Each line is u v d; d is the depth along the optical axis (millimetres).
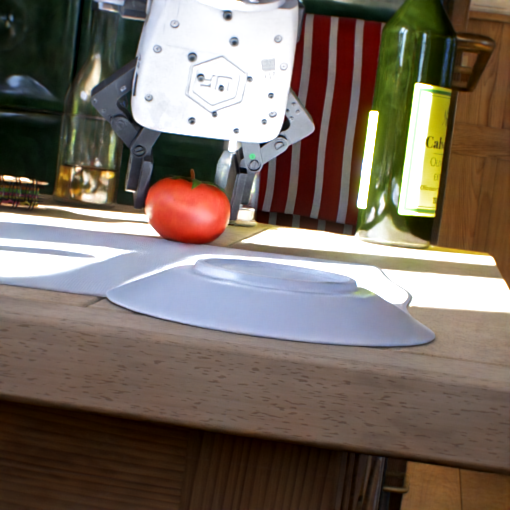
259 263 706
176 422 581
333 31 1792
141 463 669
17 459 676
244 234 1194
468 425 565
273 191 1820
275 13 940
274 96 971
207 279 641
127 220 1185
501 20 5925
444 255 1244
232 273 644
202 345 577
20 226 987
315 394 571
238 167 1022
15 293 645
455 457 566
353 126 1792
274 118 980
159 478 669
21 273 715
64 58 1913
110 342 579
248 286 633
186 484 666
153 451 668
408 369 569
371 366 570
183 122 973
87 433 671
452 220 6038
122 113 992
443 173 3171
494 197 6010
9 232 934
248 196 1034
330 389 570
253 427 575
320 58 1800
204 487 665
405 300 817
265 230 1301
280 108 977
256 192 1823
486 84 5978
